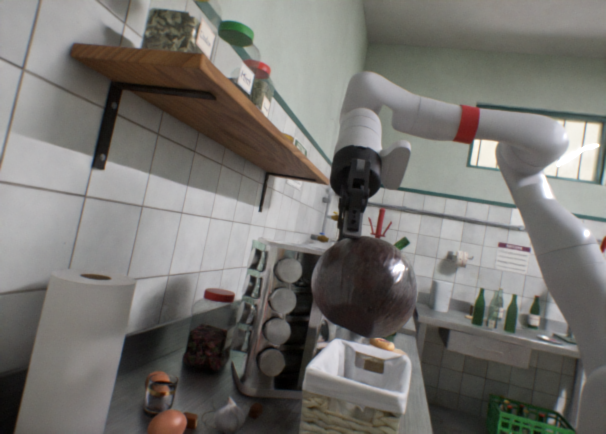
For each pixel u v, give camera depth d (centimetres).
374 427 58.5
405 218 298.6
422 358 285.5
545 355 268.5
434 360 283.6
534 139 67.2
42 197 57.9
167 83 62.2
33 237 57.6
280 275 81.6
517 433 226.9
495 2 242.9
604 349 62.5
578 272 61.6
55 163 59.0
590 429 56.8
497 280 280.1
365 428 58.8
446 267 288.5
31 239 57.3
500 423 229.6
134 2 68.8
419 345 231.4
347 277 44.2
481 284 282.1
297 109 169.8
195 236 102.8
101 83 64.8
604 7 229.4
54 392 51.3
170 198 89.1
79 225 65.4
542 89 287.5
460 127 68.6
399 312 44.4
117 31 66.2
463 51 302.9
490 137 68.2
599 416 56.1
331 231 298.5
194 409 71.6
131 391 73.8
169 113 82.1
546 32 263.0
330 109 229.8
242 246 134.6
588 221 271.4
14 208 54.0
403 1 258.9
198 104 71.0
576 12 238.1
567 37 264.1
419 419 85.6
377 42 317.4
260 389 81.1
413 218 297.3
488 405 258.2
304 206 207.0
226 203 117.1
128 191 75.4
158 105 77.2
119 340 56.7
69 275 55.1
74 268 65.9
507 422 228.7
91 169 65.8
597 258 62.0
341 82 246.5
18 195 54.3
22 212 55.3
